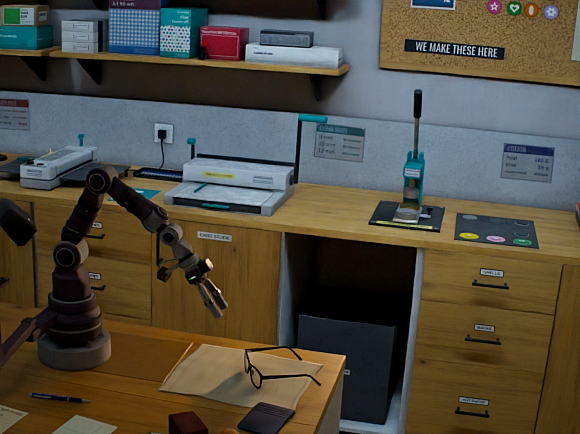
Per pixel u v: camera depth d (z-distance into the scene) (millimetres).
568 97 3322
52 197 3229
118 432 1623
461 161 3475
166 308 3235
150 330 2101
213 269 3146
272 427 1670
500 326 2956
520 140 3397
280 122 3604
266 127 3624
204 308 3198
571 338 2908
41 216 3256
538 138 3378
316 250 3711
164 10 3368
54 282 1857
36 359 1901
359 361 3198
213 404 1759
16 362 1878
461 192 3509
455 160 3479
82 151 3590
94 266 3259
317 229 3018
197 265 1812
